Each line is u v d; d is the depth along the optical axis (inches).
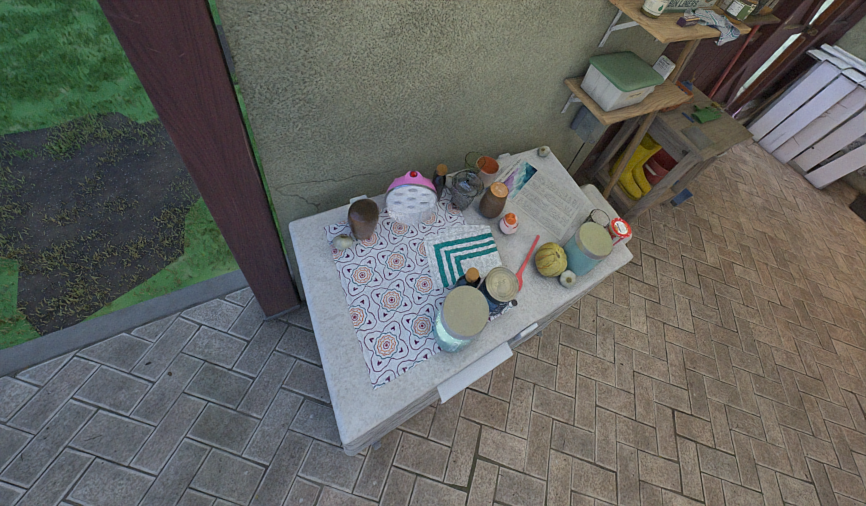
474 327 30.21
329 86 32.16
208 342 54.37
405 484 49.95
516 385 62.07
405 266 37.54
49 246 57.16
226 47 98.05
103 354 50.29
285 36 26.95
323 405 53.31
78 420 45.57
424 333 33.74
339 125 36.40
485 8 35.03
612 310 76.81
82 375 48.34
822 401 76.18
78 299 53.79
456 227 41.97
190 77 24.72
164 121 26.02
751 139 145.78
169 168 71.04
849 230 121.68
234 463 46.82
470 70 40.69
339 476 48.68
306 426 51.12
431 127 44.55
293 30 26.91
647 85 47.98
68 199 62.38
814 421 72.71
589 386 65.27
